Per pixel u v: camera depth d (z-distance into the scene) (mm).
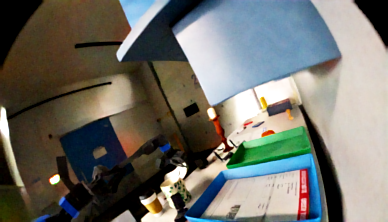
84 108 3681
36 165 2276
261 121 1199
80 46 1755
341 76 122
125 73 5021
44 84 2382
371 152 86
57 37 1511
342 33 67
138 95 5377
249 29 141
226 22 150
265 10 117
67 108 3233
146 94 5686
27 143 2127
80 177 3159
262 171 475
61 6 929
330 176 412
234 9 135
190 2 148
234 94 192
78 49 2328
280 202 311
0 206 584
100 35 2401
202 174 751
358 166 132
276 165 440
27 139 2137
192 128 5033
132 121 4979
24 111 2073
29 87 1930
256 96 3467
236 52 164
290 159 406
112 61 3817
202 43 181
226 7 138
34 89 2164
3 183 1168
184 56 350
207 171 759
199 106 4527
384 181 57
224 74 186
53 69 2232
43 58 1657
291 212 263
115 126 4443
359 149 123
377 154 72
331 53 100
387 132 50
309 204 252
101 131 3924
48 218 162
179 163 709
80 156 3286
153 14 152
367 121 86
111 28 2400
